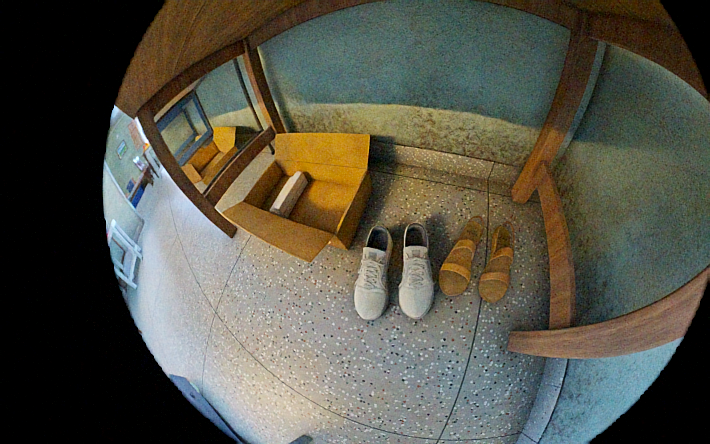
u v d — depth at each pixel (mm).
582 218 376
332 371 278
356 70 527
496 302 417
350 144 615
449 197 676
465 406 207
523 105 468
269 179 667
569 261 264
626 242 184
